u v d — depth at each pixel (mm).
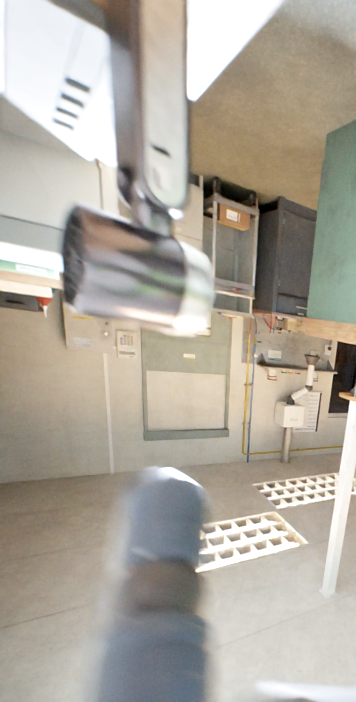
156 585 67
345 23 1213
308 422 4610
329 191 1943
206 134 2146
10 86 307
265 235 3229
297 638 1981
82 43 238
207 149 2346
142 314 209
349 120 1763
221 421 3935
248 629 1988
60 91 312
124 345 3153
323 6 1162
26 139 457
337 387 4848
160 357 3359
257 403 4115
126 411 3359
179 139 195
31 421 2974
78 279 195
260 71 1519
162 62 180
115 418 3325
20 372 2832
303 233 3191
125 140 192
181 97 190
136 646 59
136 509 76
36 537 2431
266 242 3227
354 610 2249
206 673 64
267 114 1829
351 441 1988
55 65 267
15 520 2566
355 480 4286
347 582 2493
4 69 284
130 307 203
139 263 194
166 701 56
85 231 177
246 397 3959
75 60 257
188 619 65
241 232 3377
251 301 3376
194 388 3650
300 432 4582
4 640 1710
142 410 3436
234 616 2057
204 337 3527
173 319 221
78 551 2366
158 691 56
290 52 1384
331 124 1823
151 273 199
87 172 499
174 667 59
